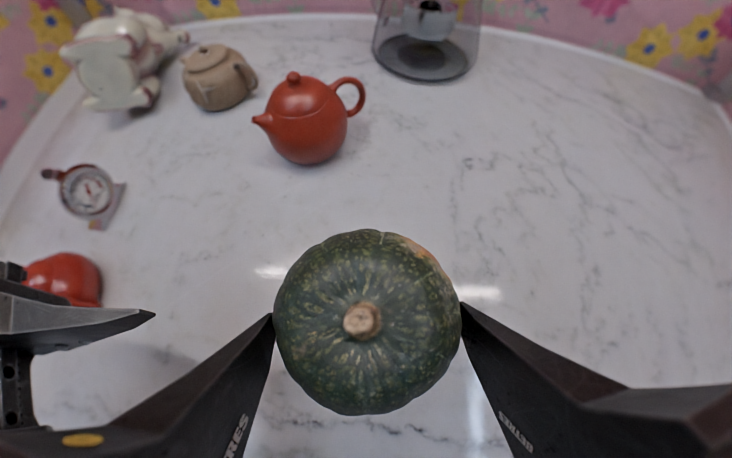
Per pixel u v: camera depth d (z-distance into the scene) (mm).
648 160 261
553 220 228
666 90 328
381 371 71
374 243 88
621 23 304
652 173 253
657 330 183
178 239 224
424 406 171
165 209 237
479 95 296
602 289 200
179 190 246
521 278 207
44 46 306
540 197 238
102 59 213
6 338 62
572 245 218
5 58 245
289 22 376
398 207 234
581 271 208
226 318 196
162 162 262
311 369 72
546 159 257
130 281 208
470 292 203
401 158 256
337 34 354
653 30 292
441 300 80
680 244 215
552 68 327
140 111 301
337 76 311
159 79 329
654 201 237
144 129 286
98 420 158
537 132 273
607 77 327
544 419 52
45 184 259
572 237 221
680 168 258
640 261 209
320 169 252
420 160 255
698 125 297
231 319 196
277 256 217
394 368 71
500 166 253
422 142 265
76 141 287
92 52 203
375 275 80
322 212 233
